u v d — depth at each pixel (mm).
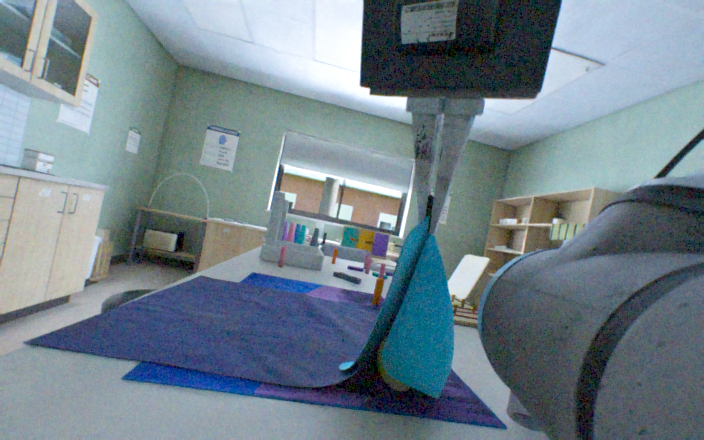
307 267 994
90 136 2965
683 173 2502
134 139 3638
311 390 270
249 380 265
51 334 273
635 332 77
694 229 111
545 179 4031
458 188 4819
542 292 128
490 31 181
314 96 4407
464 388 338
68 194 1998
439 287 272
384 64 226
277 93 4439
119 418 193
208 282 562
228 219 4039
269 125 4430
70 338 273
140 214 3804
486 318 174
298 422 225
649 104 2888
